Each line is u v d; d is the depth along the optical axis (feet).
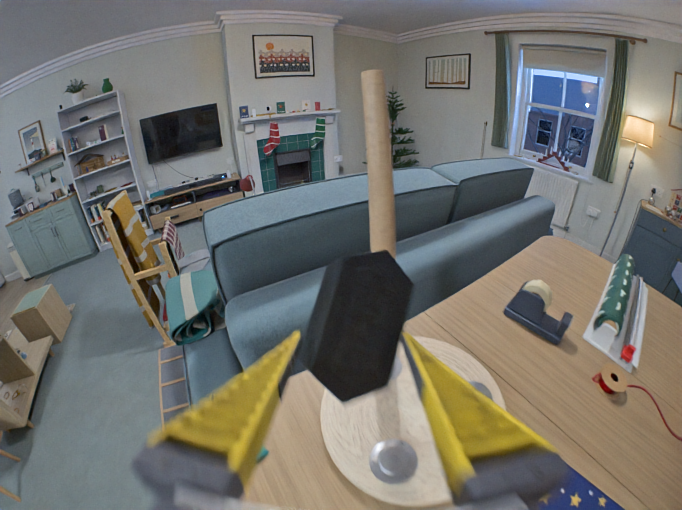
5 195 5.226
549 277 2.031
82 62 5.212
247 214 1.790
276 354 0.485
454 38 8.322
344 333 0.540
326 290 0.601
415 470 0.857
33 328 3.561
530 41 5.754
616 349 1.177
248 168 9.898
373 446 0.976
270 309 1.623
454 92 9.664
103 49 5.368
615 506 0.418
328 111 9.846
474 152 10.023
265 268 1.860
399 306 0.596
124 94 6.817
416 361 0.441
